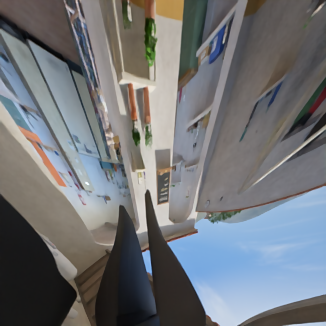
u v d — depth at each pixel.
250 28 3.294
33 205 2.023
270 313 0.664
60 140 4.974
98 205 6.373
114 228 6.402
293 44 3.062
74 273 1.437
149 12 2.079
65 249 2.438
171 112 2.727
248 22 3.233
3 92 2.297
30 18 4.214
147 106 2.337
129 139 2.388
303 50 3.020
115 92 2.198
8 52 4.572
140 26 2.244
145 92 2.300
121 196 6.857
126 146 2.382
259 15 3.228
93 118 5.308
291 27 3.063
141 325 0.073
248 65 3.338
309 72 3.008
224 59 3.309
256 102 3.257
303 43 3.017
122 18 2.136
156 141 2.678
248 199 3.630
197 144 4.042
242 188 0.282
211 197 4.135
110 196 6.530
